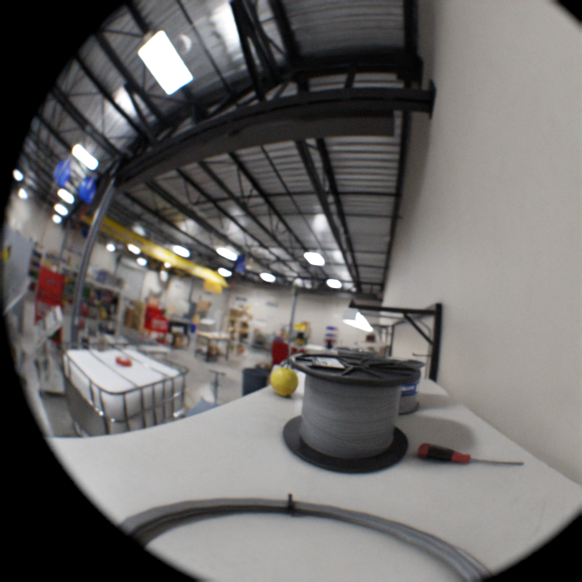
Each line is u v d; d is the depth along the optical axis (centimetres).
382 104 108.5
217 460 14.9
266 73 108.7
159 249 590.7
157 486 5.9
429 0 41.3
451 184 84.9
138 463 7.0
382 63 121.2
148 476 6.3
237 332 719.5
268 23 88.4
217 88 147.2
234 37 96.7
